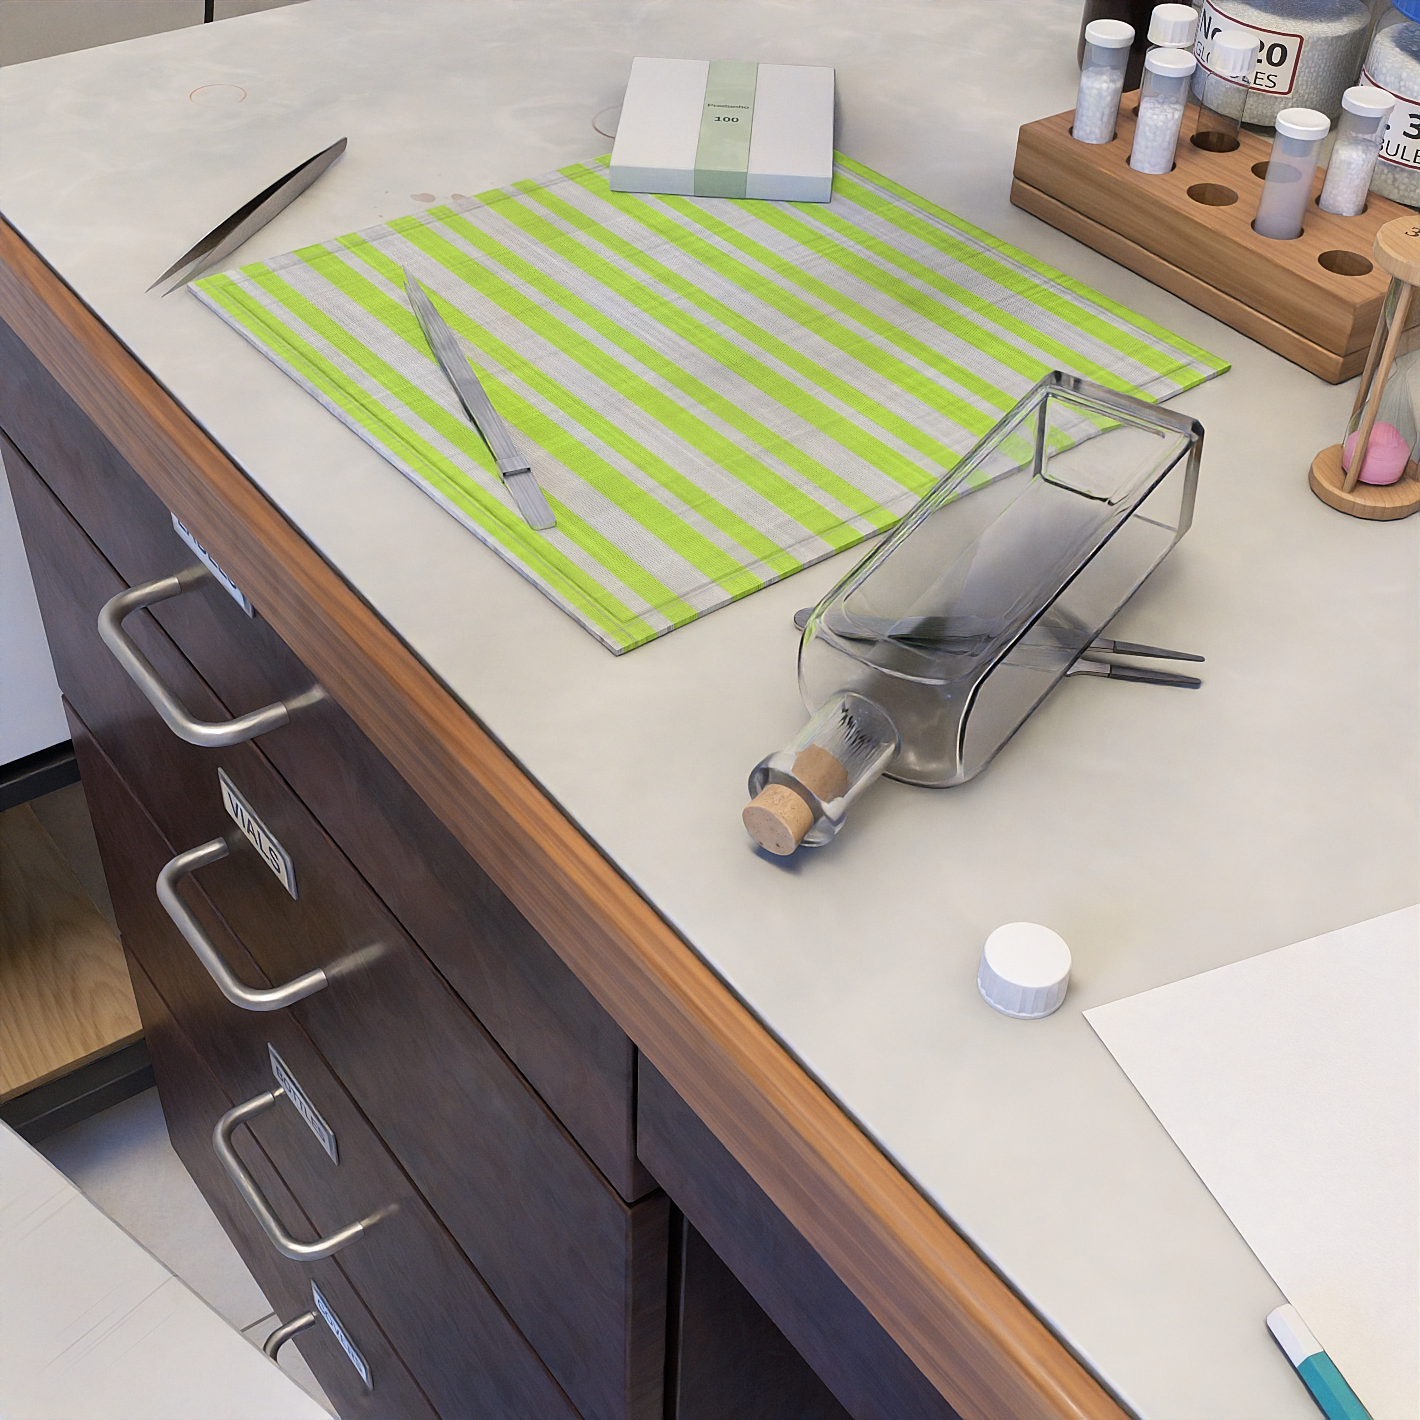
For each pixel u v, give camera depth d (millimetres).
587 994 575
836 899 492
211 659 782
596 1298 677
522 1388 804
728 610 581
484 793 527
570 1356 729
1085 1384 392
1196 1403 389
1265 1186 429
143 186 780
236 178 788
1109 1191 427
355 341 688
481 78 872
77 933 1439
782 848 490
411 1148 808
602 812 513
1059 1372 394
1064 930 486
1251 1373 395
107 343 688
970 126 849
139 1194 1427
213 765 843
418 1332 924
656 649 566
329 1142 922
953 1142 436
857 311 716
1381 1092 450
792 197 780
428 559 596
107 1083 1348
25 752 1146
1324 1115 444
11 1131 602
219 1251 1392
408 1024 743
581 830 512
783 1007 464
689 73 846
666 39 912
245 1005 810
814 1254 509
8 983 1401
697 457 639
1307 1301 407
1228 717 551
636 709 546
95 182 782
